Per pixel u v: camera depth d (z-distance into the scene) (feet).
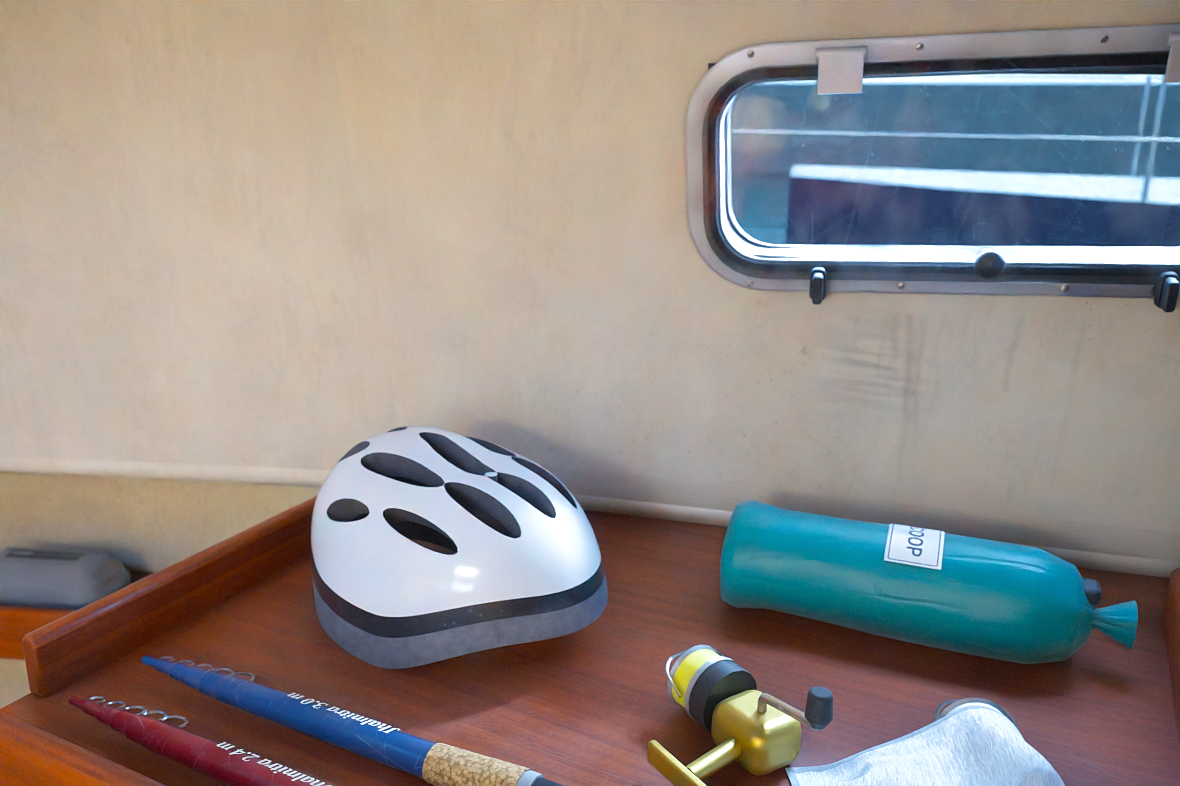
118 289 3.061
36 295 3.095
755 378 2.802
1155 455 2.612
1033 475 2.724
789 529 2.422
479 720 2.057
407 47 2.618
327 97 2.733
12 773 1.774
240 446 3.287
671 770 1.813
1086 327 2.506
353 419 3.201
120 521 4.606
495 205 2.761
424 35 2.592
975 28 2.262
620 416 2.972
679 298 2.749
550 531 2.228
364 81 2.692
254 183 2.865
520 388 3.016
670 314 2.778
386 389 3.139
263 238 2.941
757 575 2.405
